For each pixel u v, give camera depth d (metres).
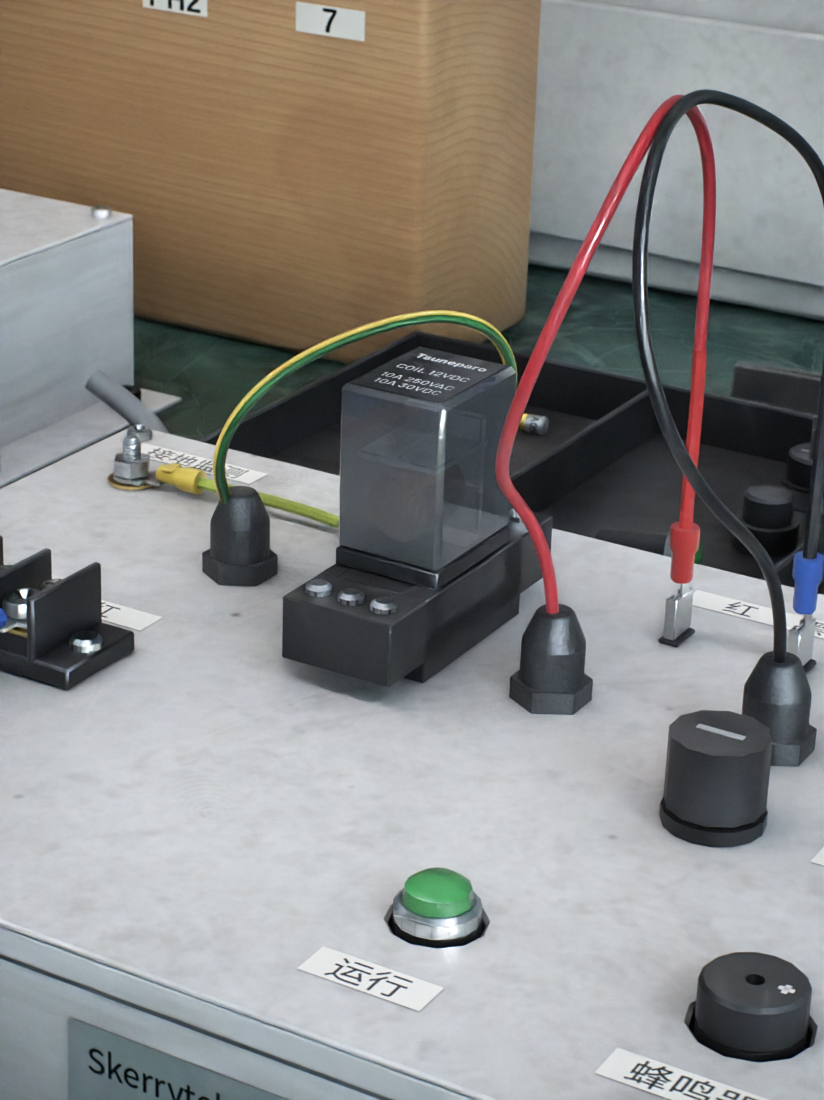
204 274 0.742
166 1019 0.359
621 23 0.778
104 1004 0.364
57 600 0.443
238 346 0.741
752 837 0.399
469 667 0.454
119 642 0.450
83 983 0.365
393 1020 0.350
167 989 0.357
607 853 0.394
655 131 0.377
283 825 0.399
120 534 0.505
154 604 0.474
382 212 0.704
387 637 0.432
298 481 0.535
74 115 0.747
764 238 0.777
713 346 0.757
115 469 0.528
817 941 0.373
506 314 0.758
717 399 0.667
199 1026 0.356
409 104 0.689
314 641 0.440
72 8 0.735
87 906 0.374
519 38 0.725
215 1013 0.354
